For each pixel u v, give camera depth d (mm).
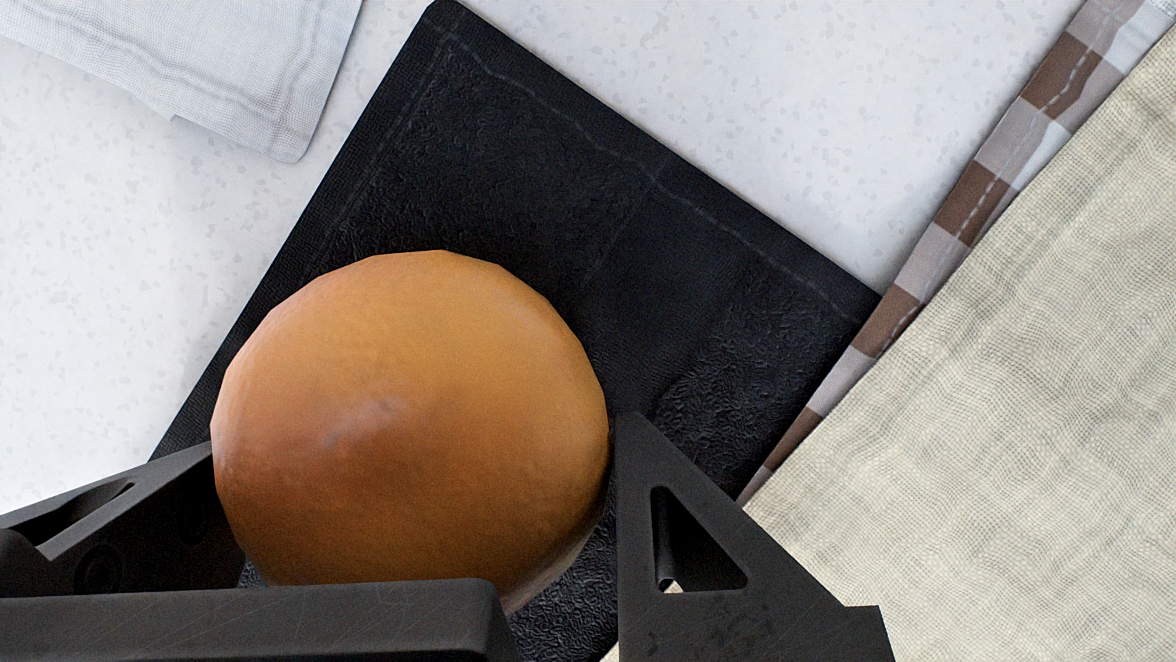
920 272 141
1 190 148
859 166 144
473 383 100
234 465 103
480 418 100
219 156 146
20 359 152
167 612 72
